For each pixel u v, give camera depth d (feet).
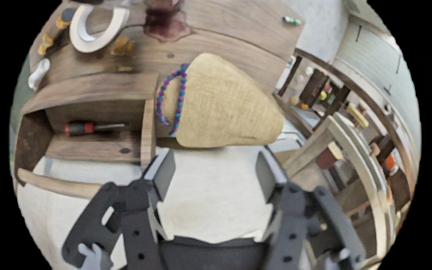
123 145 0.818
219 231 0.786
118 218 0.170
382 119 0.557
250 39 0.658
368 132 2.512
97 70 0.489
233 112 0.723
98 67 0.479
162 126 1.043
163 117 0.723
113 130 0.853
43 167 0.411
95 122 0.722
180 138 0.826
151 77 0.597
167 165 0.275
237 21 0.544
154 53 0.586
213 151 1.299
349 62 2.678
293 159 1.031
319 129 0.774
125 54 0.514
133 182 0.182
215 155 1.271
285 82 2.426
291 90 2.492
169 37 0.538
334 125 0.645
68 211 0.413
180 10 0.422
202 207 0.890
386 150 0.535
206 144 0.886
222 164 1.218
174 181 0.976
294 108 3.141
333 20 1.766
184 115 0.721
